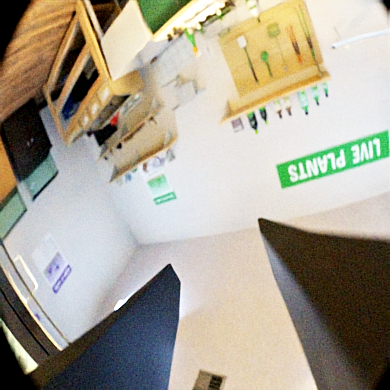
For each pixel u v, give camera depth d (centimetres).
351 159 163.9
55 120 225.3
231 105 194.5
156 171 273.4
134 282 297.2
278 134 188.4
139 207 326.4
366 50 115.0
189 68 192.6
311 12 124.7
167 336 7.3
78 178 296.5
